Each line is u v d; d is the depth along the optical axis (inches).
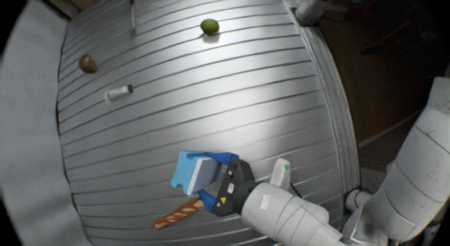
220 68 20.31
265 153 19.81
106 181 19.63
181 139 19.91
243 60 20.35
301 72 20.28
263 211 7.19
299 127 19.94
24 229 6.52
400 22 28.55
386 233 2.72
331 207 19.38
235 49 20.43
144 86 20.24
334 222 19.24
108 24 20.88
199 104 20.10
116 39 20.67
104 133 19.96
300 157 19.76
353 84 56.76
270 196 7.63
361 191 16.97
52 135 18.38
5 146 7.25
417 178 2.10
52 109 19.39
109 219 19.33
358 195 16.37
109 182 19.63
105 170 19.71
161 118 20.03
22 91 11.34
